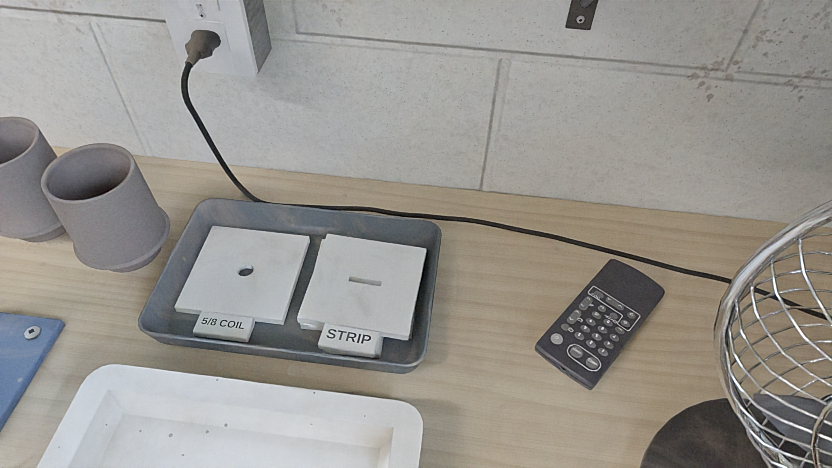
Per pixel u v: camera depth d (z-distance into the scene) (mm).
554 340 526
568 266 605
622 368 530
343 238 597
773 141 577
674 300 580
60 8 566
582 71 546
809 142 573
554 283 591
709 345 547
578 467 471
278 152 674
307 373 520
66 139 703
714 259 615
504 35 529
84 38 589
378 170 676
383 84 585
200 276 572
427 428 490
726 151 594
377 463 442
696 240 632
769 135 573
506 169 650
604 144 607
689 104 558
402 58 560
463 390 513
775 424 304
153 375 462
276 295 559
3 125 575
